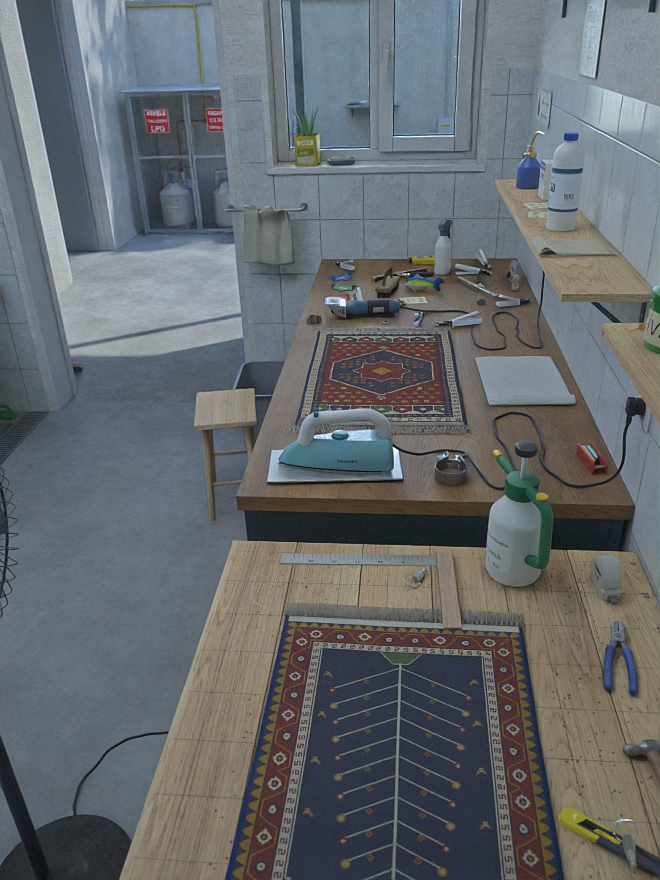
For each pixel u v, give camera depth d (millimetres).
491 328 2599
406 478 1751
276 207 3346
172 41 7190
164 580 2715
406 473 1771
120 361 4551
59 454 3556
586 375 2077
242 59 3066
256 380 3660
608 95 1899
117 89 6894
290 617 1452
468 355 2392
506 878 995
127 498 3202
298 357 2417
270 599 1510
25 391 3913
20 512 3130
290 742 1194
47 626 2519
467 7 3016
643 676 1307
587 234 1929
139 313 5326
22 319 3712
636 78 1678
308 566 1600
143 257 6663
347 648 1372
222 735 1221
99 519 3069
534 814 1074
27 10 5960
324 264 3364
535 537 1459
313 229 3380
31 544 2930
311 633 1408
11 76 5034
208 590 2659
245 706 1272
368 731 1208
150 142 7664
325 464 1758
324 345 2476
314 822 1072
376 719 1229
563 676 1312
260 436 1952
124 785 1977
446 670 1318
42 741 2108
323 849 1037
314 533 1753
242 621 1456
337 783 1127
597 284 1561
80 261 6603
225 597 1519
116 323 5154
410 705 1252
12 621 2546
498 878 995
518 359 2333
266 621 1454
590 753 1172
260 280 3518
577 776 1137
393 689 1284
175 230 7362
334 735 1203
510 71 3004
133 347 4749
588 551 1619
